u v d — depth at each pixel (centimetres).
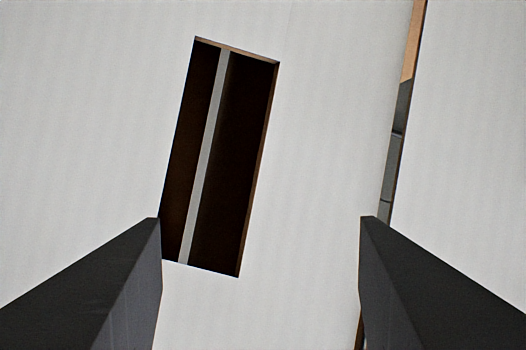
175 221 81.3
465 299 15.4
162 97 55.7
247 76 82.3
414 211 57.9
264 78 80.7
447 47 59.6
